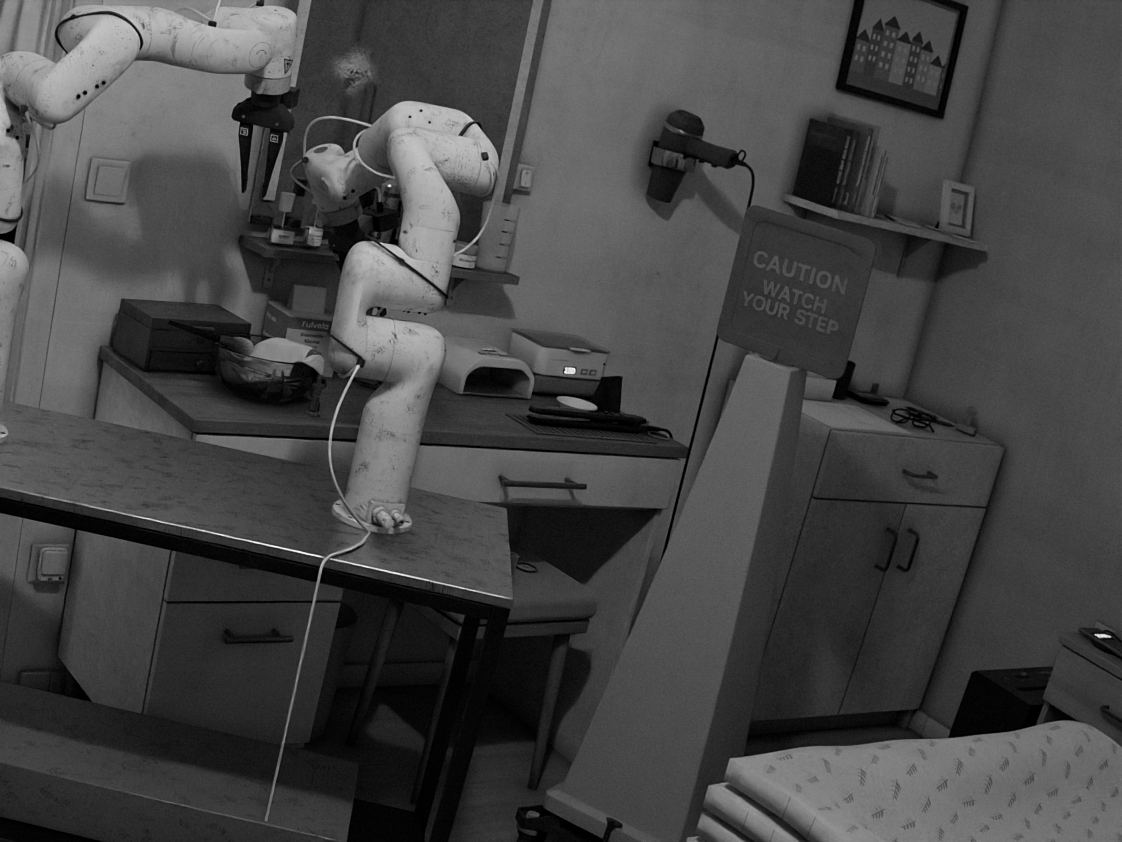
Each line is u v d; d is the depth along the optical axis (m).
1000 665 3.819
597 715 3.012
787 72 3.533
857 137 3.519
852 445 3.544
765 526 2.805
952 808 2.173
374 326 2.381
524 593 3.166
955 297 3.928
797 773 2.090
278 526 2.422
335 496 2.606
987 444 3.767
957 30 3.667
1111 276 3.471
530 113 3.324
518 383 3.384
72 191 3.024
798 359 2.734
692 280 3.669
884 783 2.137
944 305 3.964
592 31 3.298
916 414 3.733
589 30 3.294
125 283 3.143
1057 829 2.210
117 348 3.116
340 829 2.602
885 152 3.512
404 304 2.376
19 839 2.608
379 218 2.859
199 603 2.943
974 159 3.838
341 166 2.697
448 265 2.367
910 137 3.758
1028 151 3.675
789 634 3.711
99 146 3.007
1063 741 2.362
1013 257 3.744
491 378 3.459
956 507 3.783
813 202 3.601
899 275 3.920
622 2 3.295
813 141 3.591
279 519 2.453
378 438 2.438
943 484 3.729
